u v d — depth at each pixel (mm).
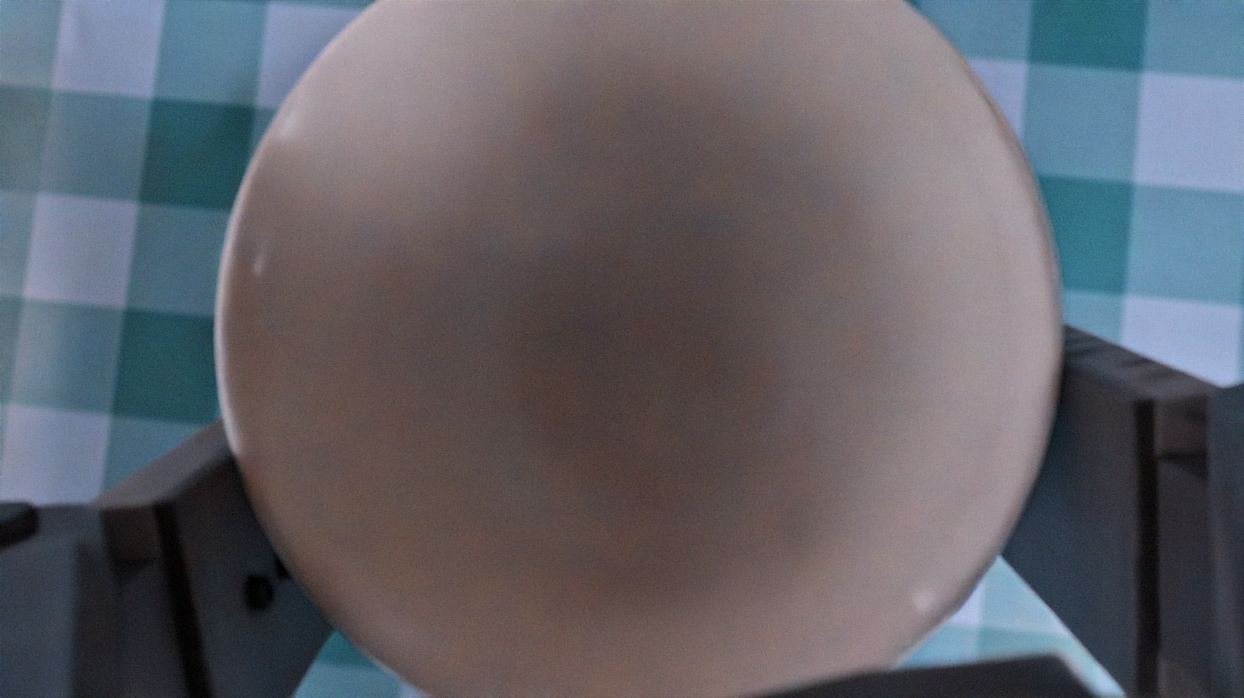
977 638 122
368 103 86
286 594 88
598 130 109
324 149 85
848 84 87
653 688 82
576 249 121
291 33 132
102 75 133
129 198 132
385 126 89
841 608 83
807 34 85
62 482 130
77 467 130
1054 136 125
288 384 85
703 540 113
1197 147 124
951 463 83
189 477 75
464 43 88
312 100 82
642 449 120
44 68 134
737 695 79
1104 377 74
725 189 117
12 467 131
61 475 131
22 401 131
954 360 87
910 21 79
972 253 84
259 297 83
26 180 133
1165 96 125
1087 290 124
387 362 101
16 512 62
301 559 80
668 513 117
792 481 113
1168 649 69
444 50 87
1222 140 124
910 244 93
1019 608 122
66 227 132
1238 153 124
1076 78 125
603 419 121
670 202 119
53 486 131
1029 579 91
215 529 75
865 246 103
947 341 88
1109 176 124
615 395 121
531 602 93
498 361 120
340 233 90
